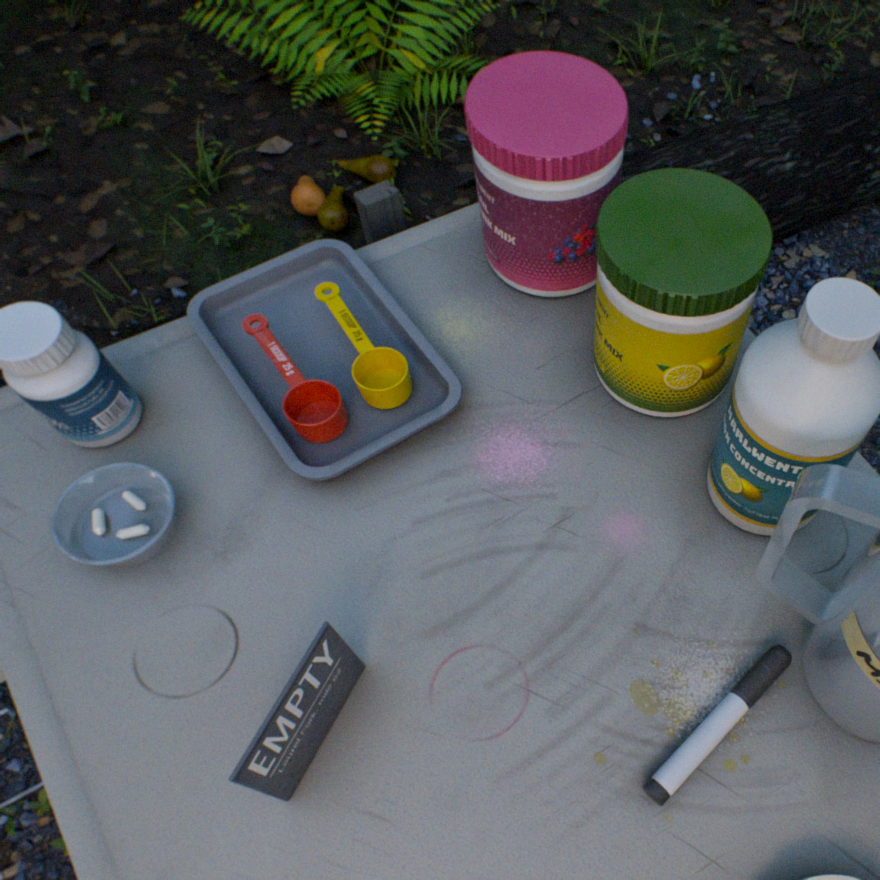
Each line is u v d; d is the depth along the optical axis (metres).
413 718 0.514
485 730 0.514
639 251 0.512
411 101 1.794
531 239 0.615
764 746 0.523
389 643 0.535
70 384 0.524
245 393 0.588
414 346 0.626
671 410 0.617
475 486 0.592
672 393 0.597
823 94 1.593
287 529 0.566
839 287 0.433
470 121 0.557
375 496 0.583
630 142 1.867
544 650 0.541
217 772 0.491
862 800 0.512
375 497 0.582
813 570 0.582
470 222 0.711
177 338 0.633
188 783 0.487
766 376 0.464
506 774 0.503
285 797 0.478
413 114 1.846
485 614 0.549
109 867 0.464
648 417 0.631
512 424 0.619
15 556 0.543
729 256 0.516
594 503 0.593
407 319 0.629
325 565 0.556
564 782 0.504
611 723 0.522
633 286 0.508
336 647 0.467
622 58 1.956
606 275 0.524
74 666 0.513
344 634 0.535
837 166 1.574
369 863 0.475
